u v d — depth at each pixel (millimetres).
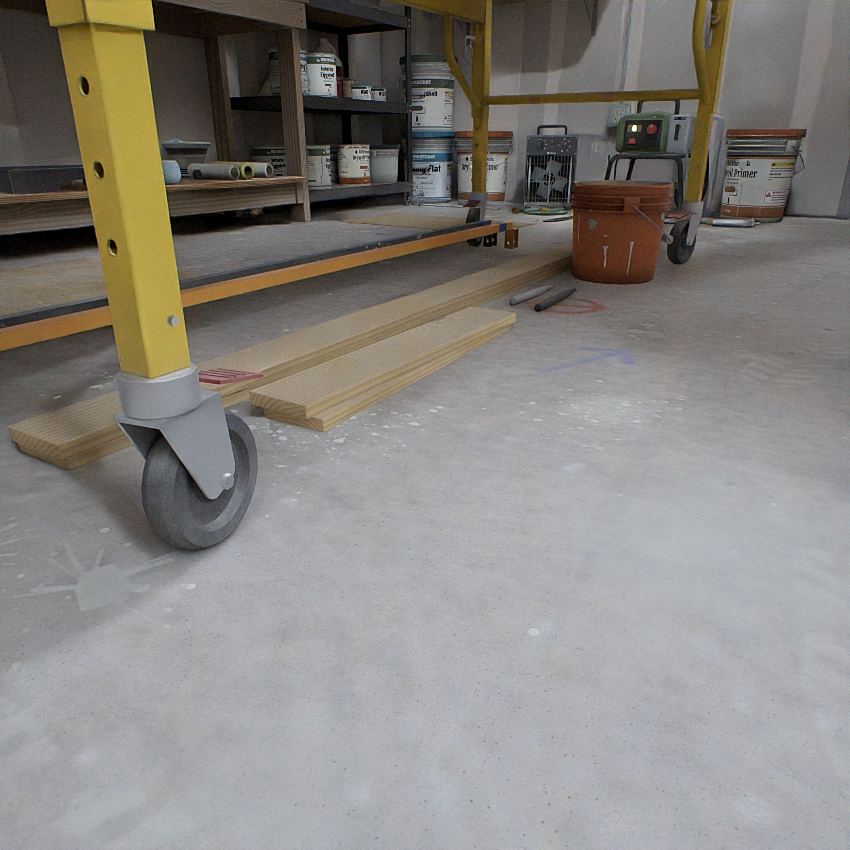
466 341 1142
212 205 2588
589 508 677
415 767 398
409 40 3539
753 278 1797
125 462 774
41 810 373
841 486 720
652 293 1622
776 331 1301
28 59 2449
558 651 488
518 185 3880
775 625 514
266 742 415
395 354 1033
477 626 513
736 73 3148
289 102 2850
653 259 1730
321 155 3219
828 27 2917
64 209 2118
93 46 421
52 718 432
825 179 3101
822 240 2472
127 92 443
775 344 1219
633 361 1126
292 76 2799
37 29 2453
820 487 718
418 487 718
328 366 978
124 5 424
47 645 494
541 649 490
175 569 582
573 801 378
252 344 1220
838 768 397
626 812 371
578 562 591
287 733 421
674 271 1893
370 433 850
